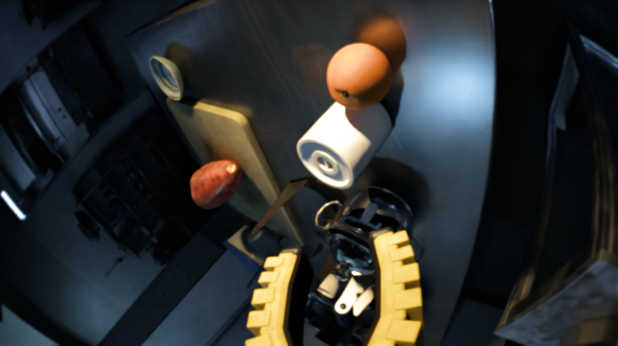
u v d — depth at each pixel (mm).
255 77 361
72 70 3677
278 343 113
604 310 195
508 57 350
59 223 2683
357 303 490
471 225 299
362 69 203
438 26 181
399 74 234
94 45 4167
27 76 3371
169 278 2214
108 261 3298
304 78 310
